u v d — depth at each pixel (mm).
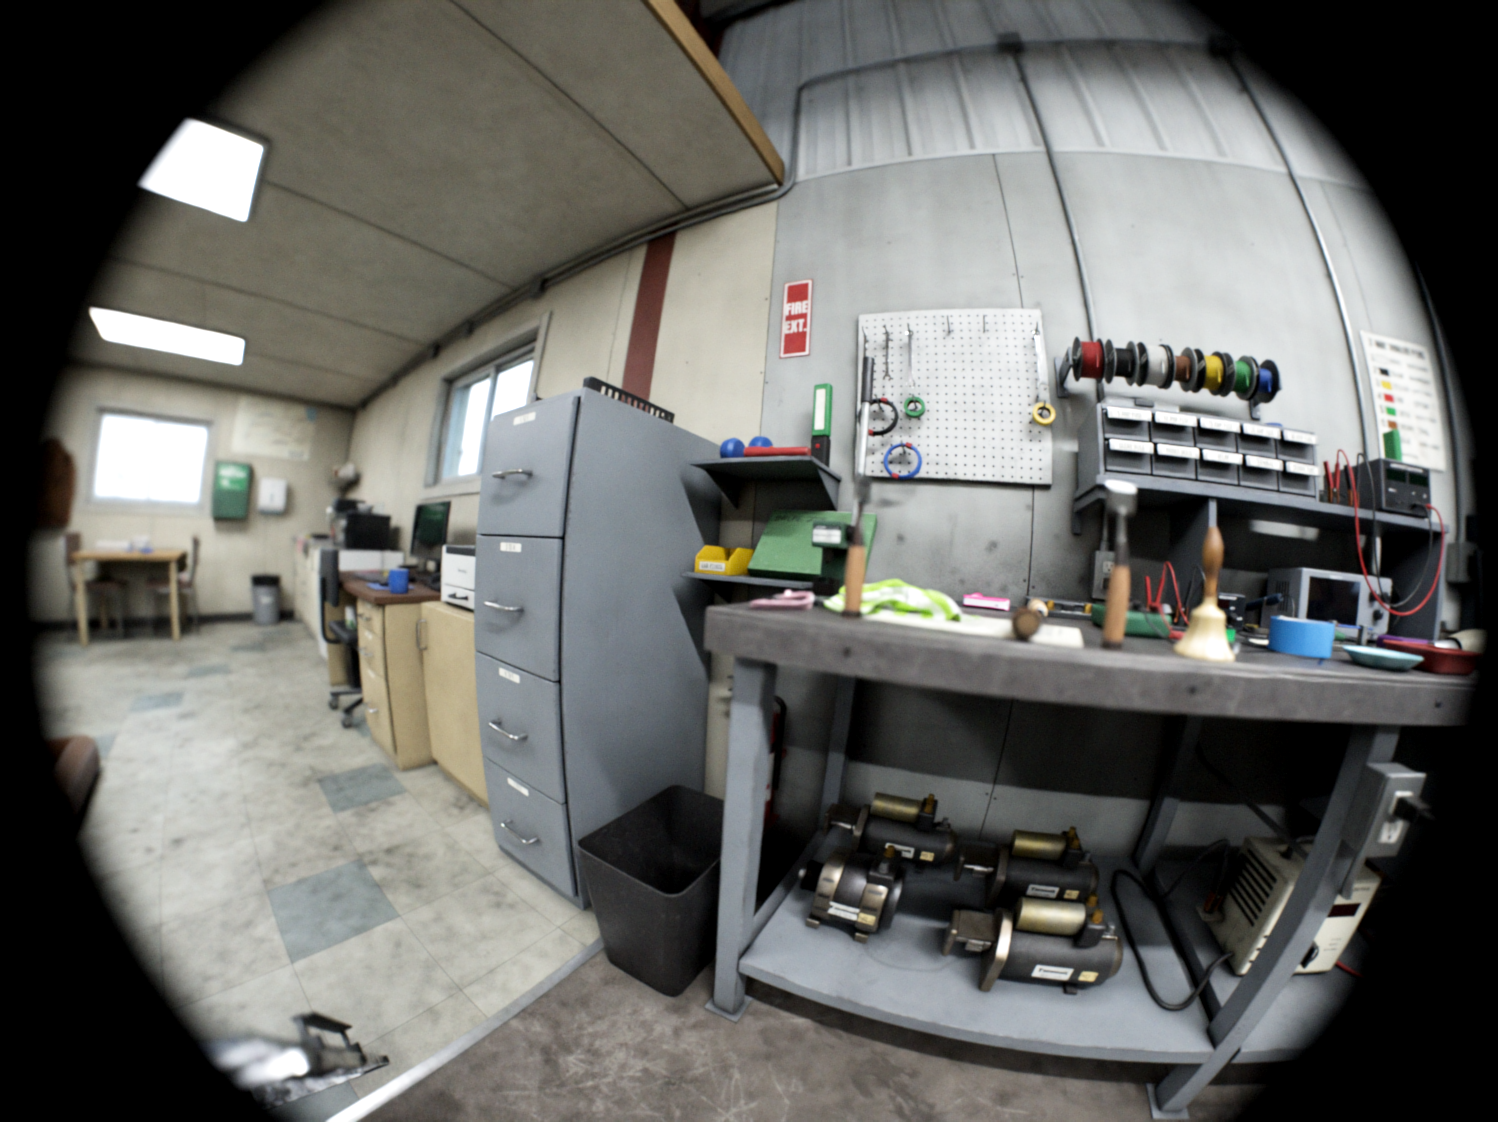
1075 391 935
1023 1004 474
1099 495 738
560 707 918
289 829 813
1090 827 906
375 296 1750
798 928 735
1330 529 558
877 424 1171
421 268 1611
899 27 1016
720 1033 606
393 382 2898
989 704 1060
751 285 1361
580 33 599
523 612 928
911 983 570
